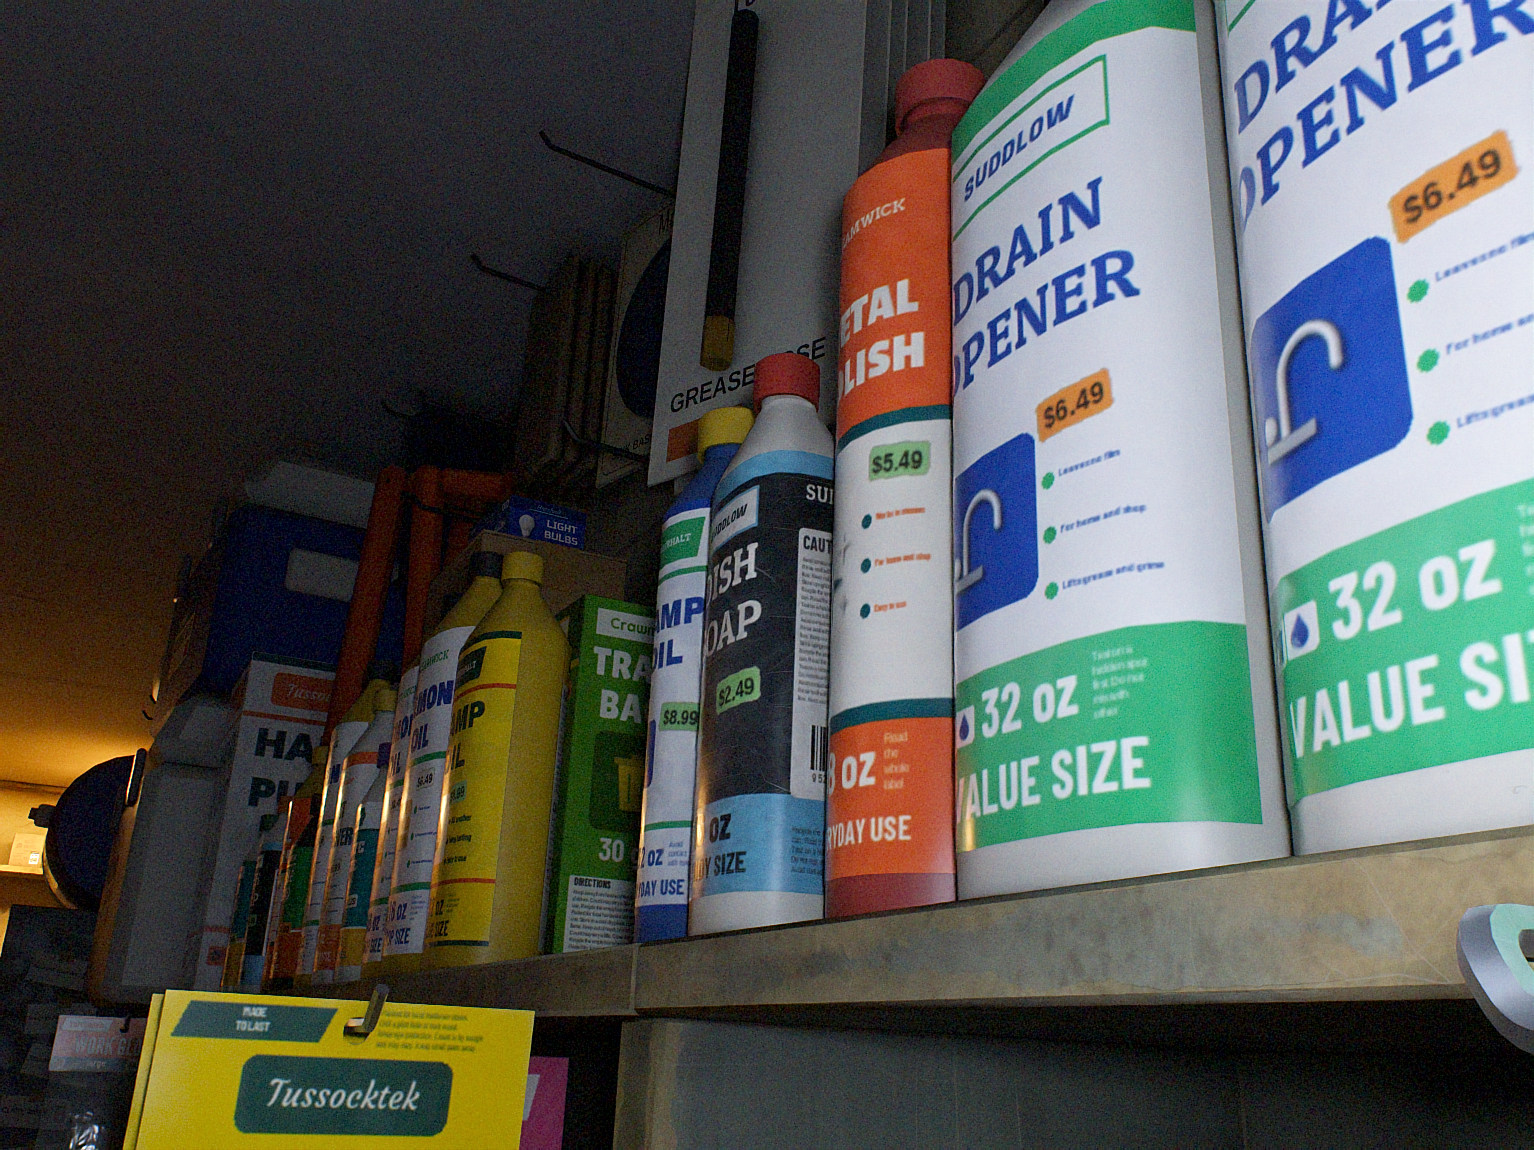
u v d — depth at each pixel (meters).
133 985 1.817
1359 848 0.223
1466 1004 0.216
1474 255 0.241
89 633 3.377
